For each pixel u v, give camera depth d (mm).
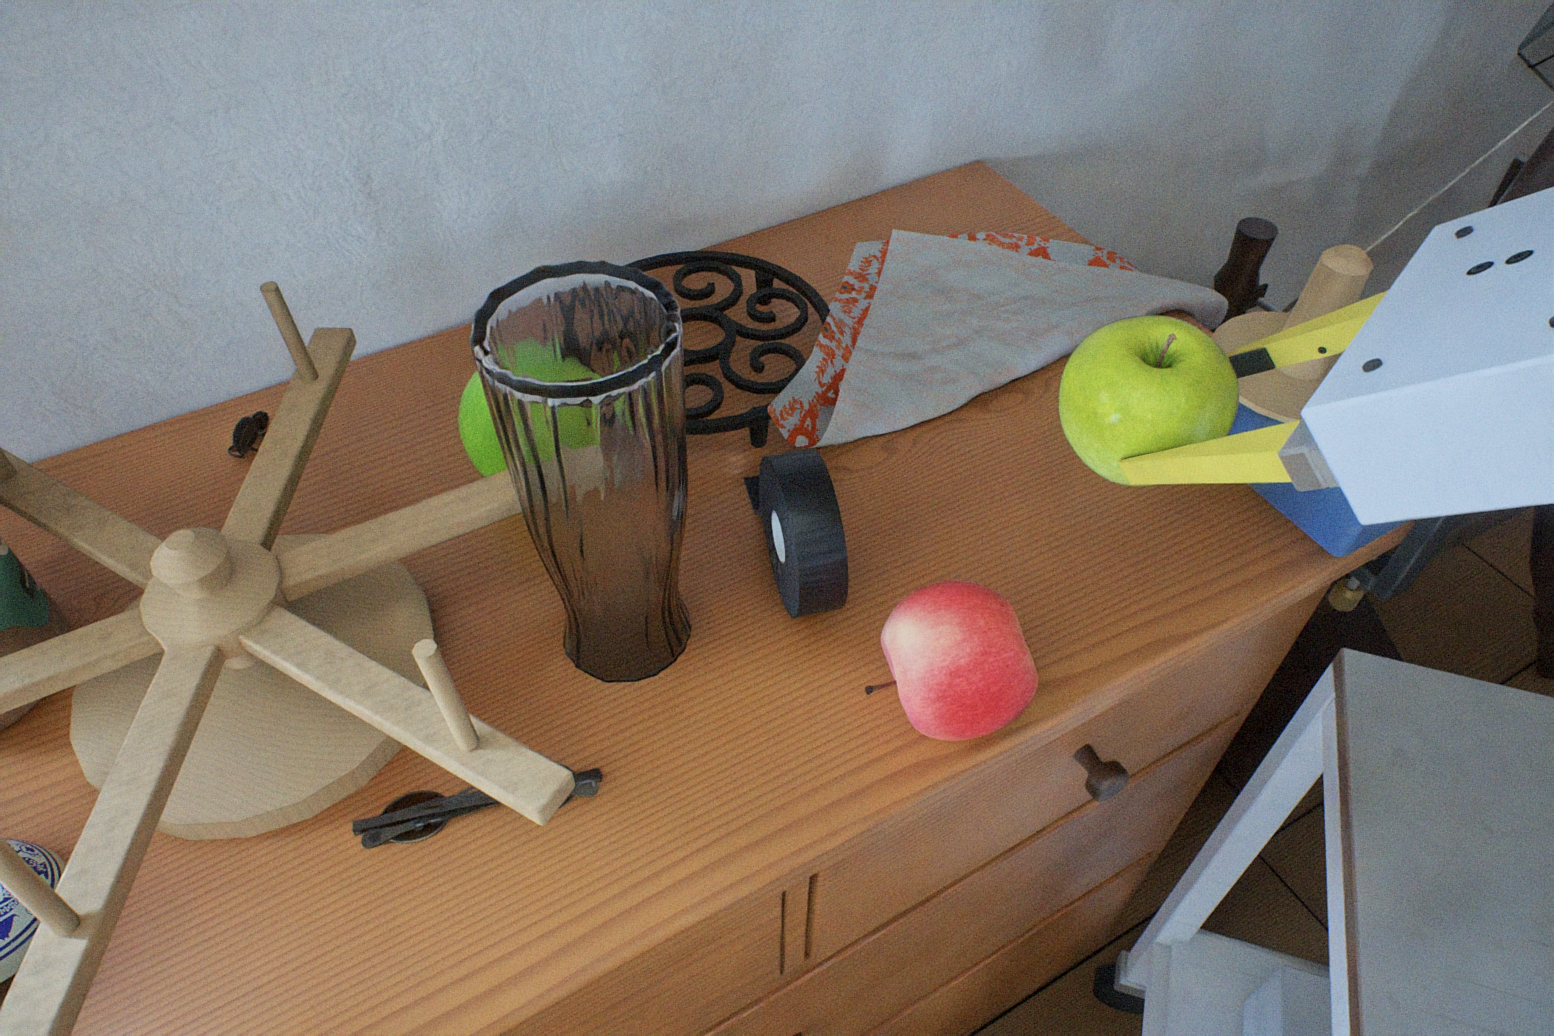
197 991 437
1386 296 388
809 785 500
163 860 474
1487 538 1665
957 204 834
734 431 661
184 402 671
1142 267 1114
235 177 598
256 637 468
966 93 833
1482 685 699
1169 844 1325
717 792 498
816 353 651
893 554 595
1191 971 1009
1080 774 683
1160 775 792
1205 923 1260
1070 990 1208
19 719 522
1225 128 1030
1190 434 443
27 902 362
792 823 487
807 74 746
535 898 464
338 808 491
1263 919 1263
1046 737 534
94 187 565
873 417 647
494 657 548
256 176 603
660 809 492
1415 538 615
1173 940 1029
